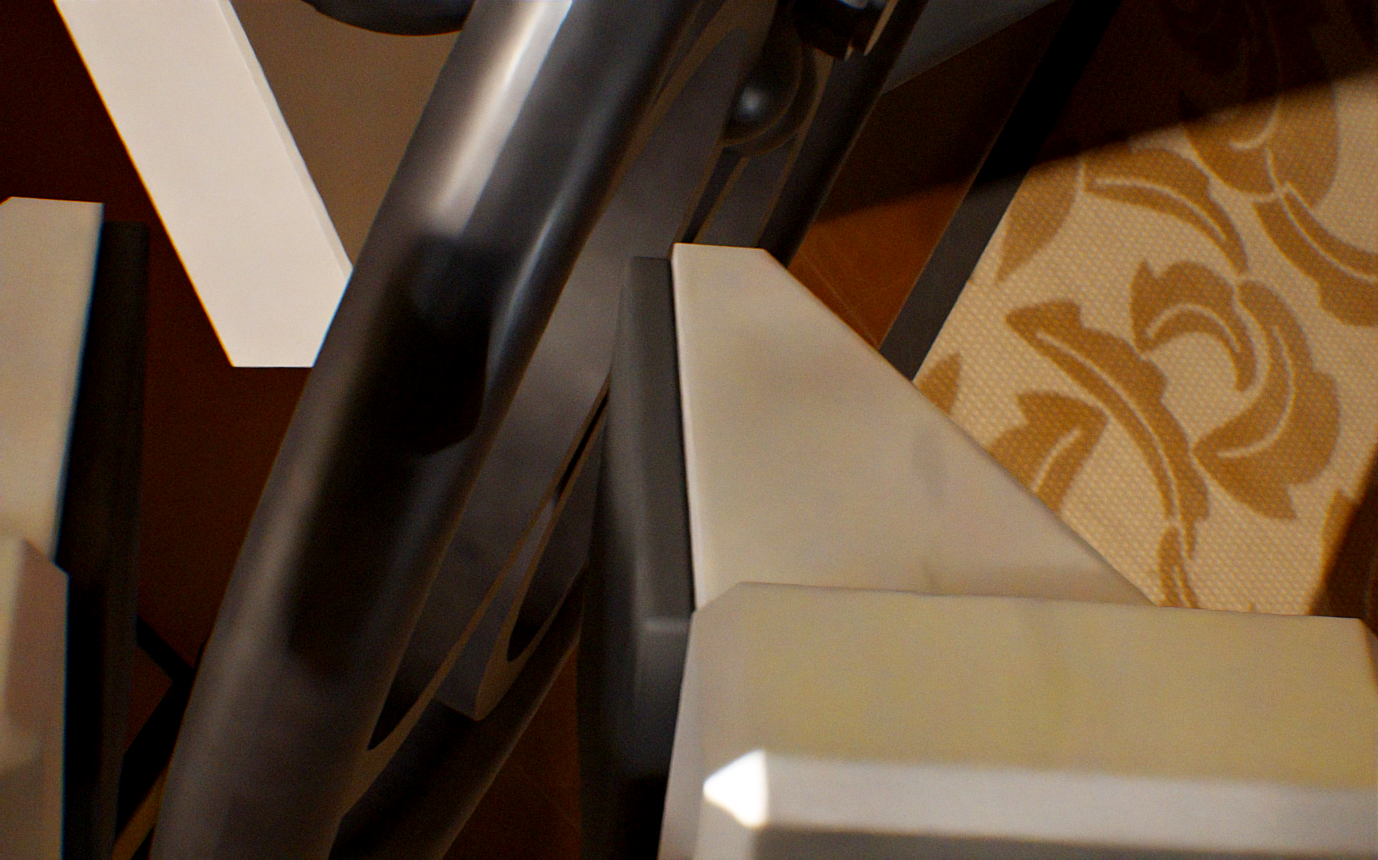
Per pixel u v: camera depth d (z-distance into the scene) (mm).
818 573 143
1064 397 791
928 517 147
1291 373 844
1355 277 871
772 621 134
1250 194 855
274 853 195
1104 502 789
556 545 289
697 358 155
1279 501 827
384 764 226
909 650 133
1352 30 901
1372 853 130
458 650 234
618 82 171
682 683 145
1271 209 858
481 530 235
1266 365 839
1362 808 130
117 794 163
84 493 146
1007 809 129
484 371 176
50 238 157
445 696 265
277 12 471
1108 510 789
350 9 230
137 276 157
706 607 136
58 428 146
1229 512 815
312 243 484
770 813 128
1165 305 823
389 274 175
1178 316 824
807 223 309
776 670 132
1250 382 834
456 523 183
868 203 753
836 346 157
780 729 129
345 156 484
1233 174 853
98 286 157
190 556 603
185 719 194
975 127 782
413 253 174
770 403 153
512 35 170
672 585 145
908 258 756
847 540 145
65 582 134
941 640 134
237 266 492
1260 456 828
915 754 129
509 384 178
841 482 149
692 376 154
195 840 196
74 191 610
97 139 616
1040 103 817
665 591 145
